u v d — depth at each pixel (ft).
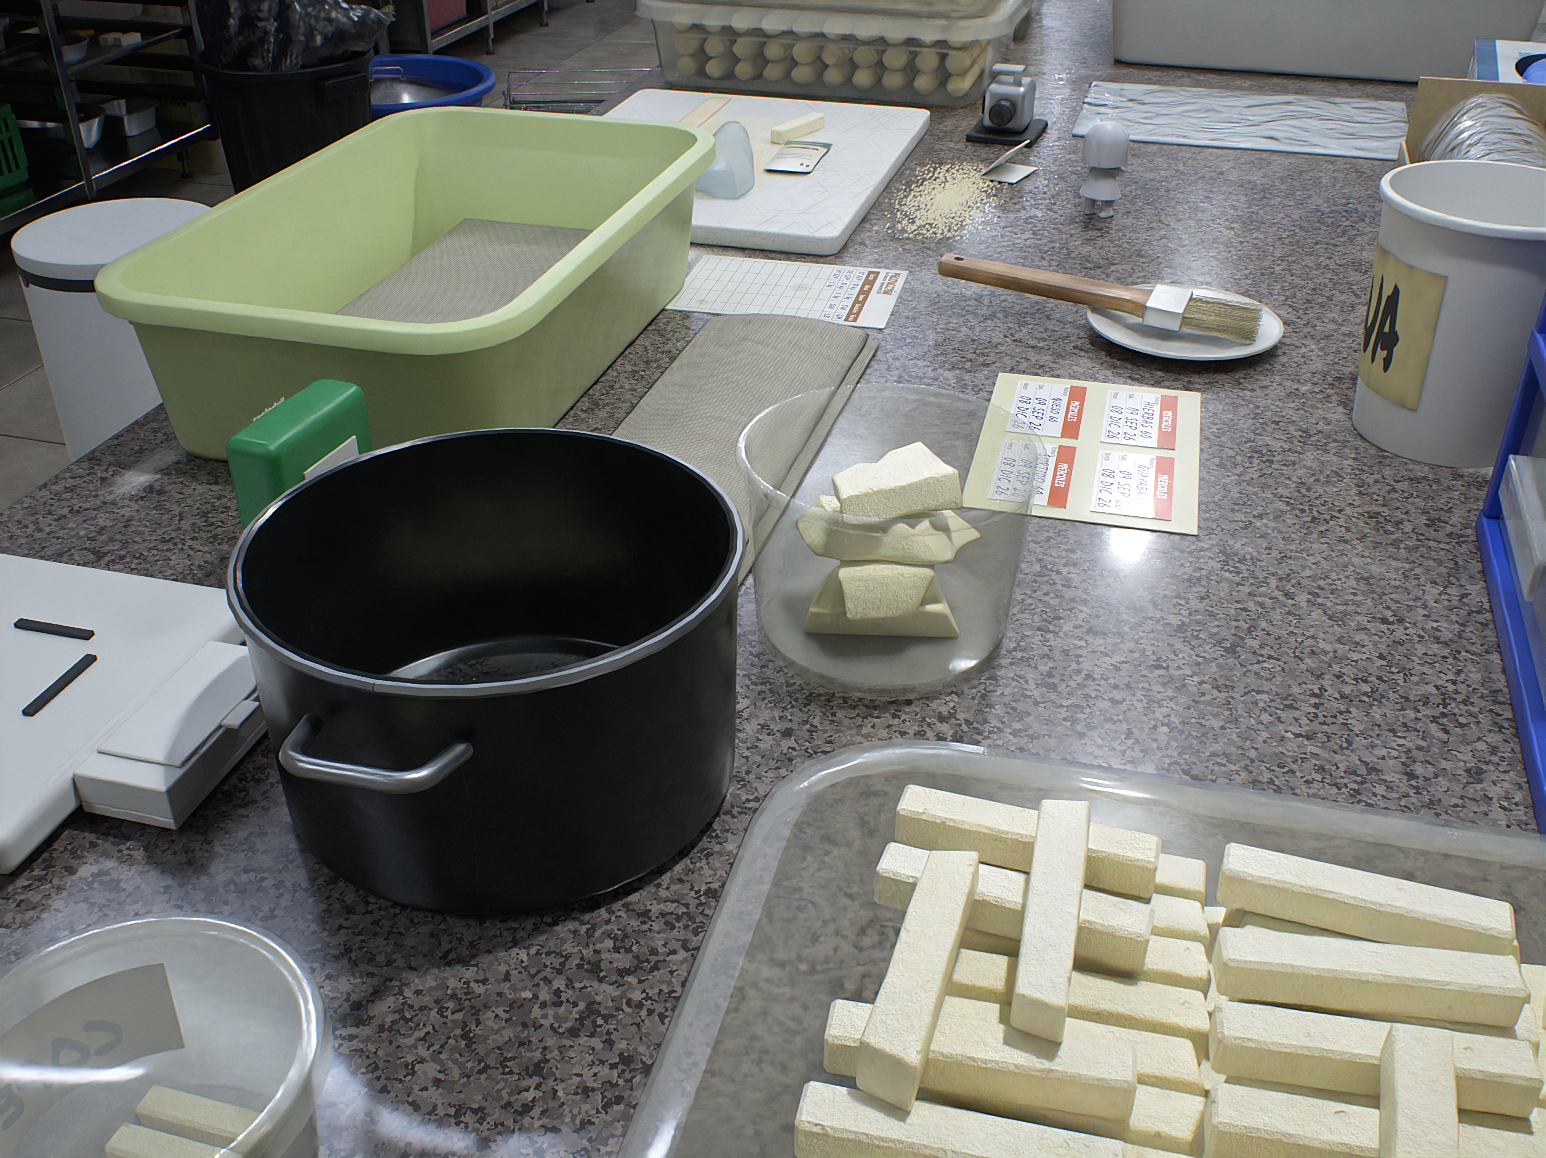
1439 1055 0.980
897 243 3.618
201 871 1.778
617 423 2.792
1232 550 2.396
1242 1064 1.051
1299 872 1.181
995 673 2.113
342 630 1.986
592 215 3.423
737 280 3.404
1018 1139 0.972
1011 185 3.999
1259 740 1.983
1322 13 4.840
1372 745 1.973
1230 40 4.976
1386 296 2.580
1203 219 3.760
